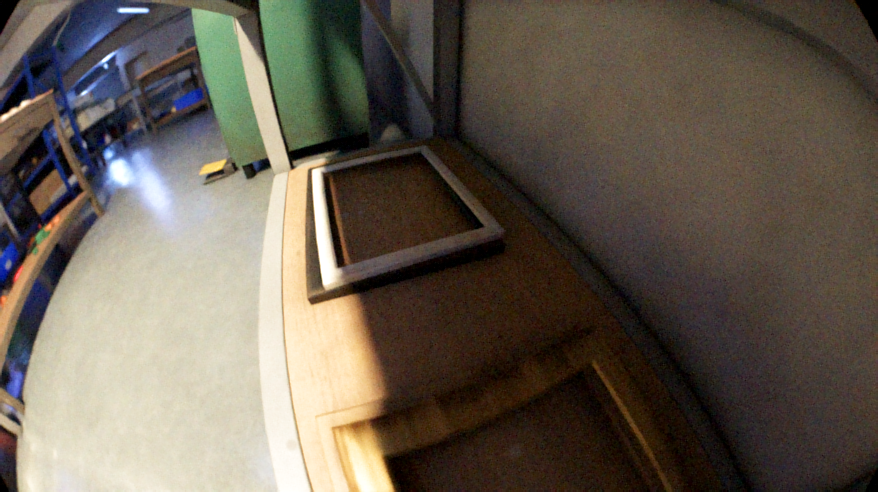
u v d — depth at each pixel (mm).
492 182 496
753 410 125
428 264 332
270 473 257
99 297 412
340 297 314
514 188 483
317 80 691
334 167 485
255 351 392
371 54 1306
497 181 499
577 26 239
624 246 303
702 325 205
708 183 173
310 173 496
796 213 87
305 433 202
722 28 89
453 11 427
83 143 1173
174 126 1976
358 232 396
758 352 132
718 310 184
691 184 192
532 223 416
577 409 220
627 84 220
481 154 586
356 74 728
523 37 332
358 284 310
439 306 309
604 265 346
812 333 71
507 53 382
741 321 155
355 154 584
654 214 248
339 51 653
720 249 175
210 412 301
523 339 278
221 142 1166
